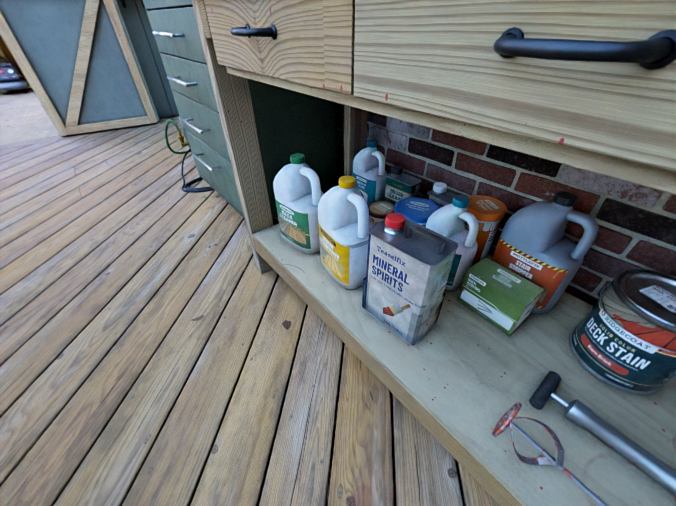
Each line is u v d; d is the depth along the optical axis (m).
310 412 0.769
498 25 0.247
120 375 0.854
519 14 0.233
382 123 1.204
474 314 0.765
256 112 1.002
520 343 0.696
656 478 0.475
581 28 0.210
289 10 0.439
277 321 1.000
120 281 1.161
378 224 0.656
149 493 0.641
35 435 0.732
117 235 1.409
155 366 0.875
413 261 0.568
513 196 0.913
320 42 0.415
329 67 0.421
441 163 1.068
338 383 0.833
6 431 0.740
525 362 0.658
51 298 1.093
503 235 0.750
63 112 2.535
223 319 1.010
